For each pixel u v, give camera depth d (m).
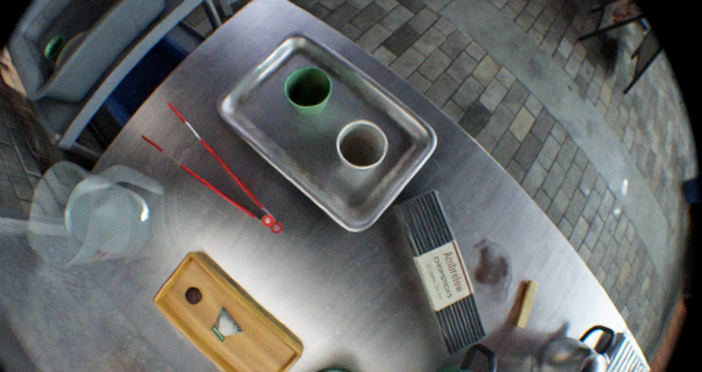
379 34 1.458
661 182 1.453
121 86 0.872
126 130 0.476
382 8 1.481
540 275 0.471
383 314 0.459
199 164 0.474
